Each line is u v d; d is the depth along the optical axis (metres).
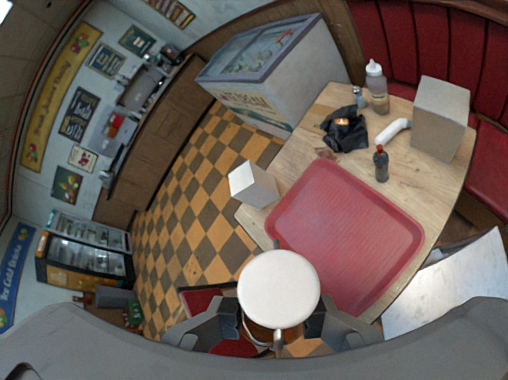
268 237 0.592
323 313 0.067
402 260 0.323
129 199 2.894
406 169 0.386
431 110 0.240
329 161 0.525
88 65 1.798
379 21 0.475
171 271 2.153
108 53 1.910
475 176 0.381
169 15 1.451
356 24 0.579
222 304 0.078
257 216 0.649
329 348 0.852
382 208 0.401
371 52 0.677
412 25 0.367
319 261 0.461
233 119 2.416
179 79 2.417
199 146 2.755
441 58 0.377
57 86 1.591
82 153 2.456
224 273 1.608
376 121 0.479
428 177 0.340
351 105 0.510
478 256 0.217
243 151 2.031
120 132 2.501
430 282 0.295
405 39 0.455
